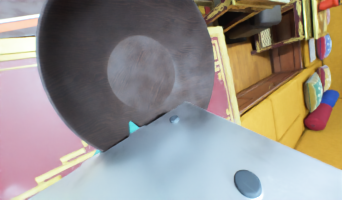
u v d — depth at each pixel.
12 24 0.253
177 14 0.133
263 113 0.882
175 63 0.176
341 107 1.614
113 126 0.106
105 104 0.110
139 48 0.138
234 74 1.423
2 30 0.245
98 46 0.103
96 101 0.100
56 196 0.050
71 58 0.079
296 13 1.149
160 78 0.164
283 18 1.598
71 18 0.073
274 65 1.845
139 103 0.147
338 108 1.612
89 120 0.086
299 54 1.569
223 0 0.594
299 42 1.534
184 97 0.179
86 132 0.078
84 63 0.092
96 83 0.105
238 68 1.464
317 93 1.287
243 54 1.517
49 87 0.062
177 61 0.175
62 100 0.069
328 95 1.659
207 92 0.172
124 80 0.131
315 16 1.042
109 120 0.106
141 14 0.120
